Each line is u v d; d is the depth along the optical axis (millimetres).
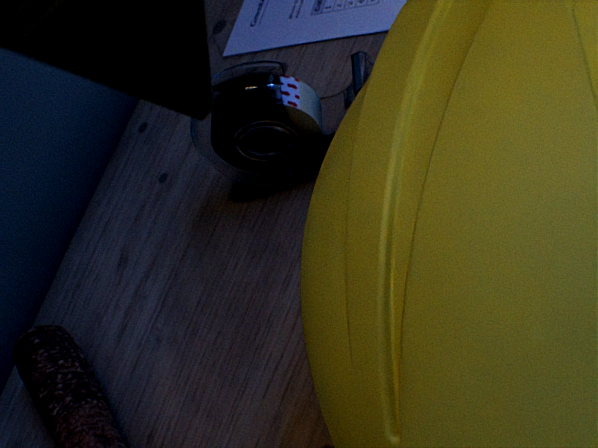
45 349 479
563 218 179
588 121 183
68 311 540
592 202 177
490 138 194
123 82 51
